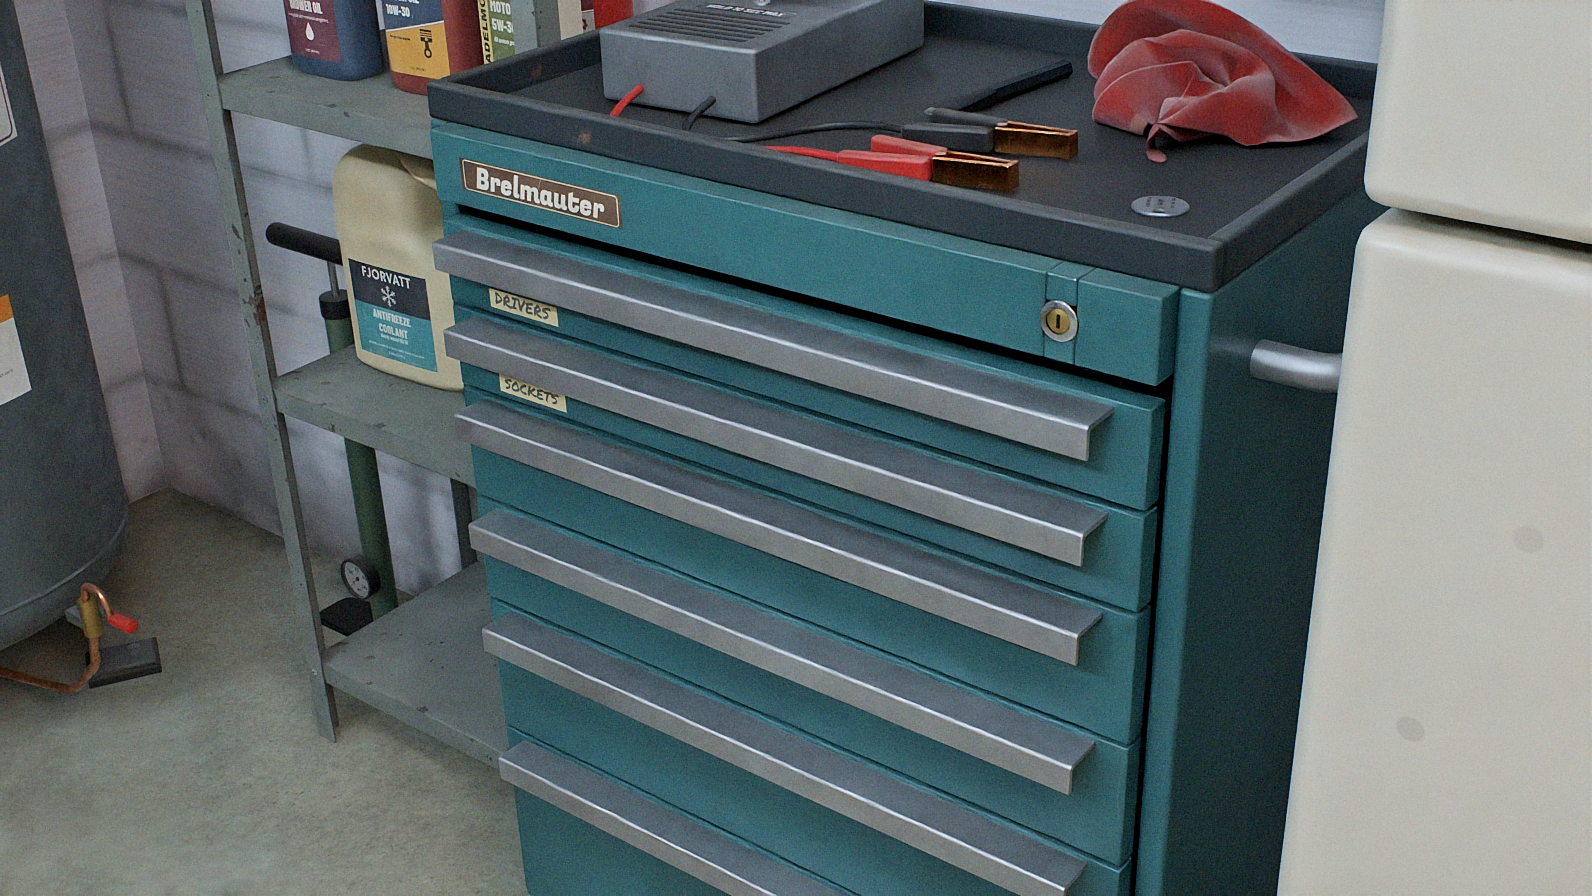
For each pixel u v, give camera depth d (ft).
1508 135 2.415
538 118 4.423
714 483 4.408
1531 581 2.642
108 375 9.113
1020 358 4.221
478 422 4.762
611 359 4.494
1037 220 3.630
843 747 4.548
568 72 4.989
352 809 7.071
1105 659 3.878
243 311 6.630
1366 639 2.854
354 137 5.844
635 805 5.110
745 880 4.813
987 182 3.940
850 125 4.401
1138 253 3.513
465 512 7.865
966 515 3.816
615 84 4.652
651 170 4.239
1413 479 2.696
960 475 3.886
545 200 4.421
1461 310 2.549
